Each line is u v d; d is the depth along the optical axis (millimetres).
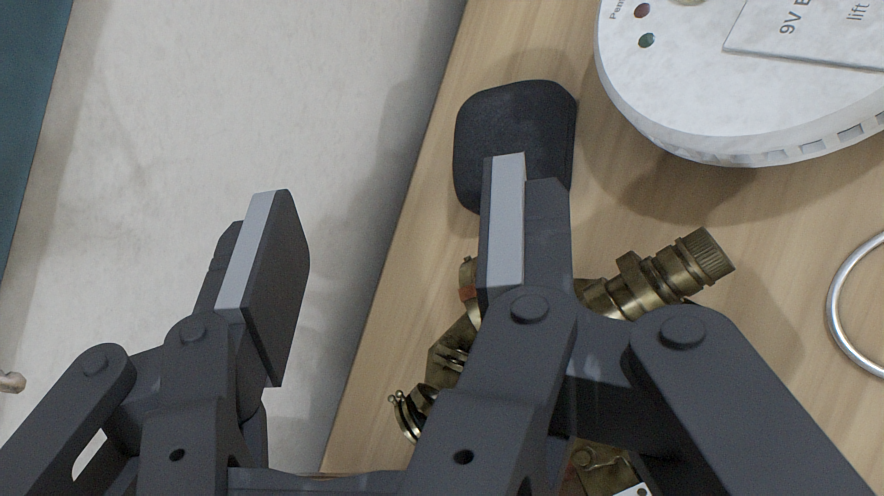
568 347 110
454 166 414
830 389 317
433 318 445
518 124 384
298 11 400
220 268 159
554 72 412
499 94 392
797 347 326
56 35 307
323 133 437
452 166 417
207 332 138
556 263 126
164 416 122
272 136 413
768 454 89
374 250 497
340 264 479
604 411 113
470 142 401
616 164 385
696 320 102
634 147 380
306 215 447
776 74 308
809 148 317
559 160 386
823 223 324
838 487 84
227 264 158
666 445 110
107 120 347
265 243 151
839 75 294
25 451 136
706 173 357
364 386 473
